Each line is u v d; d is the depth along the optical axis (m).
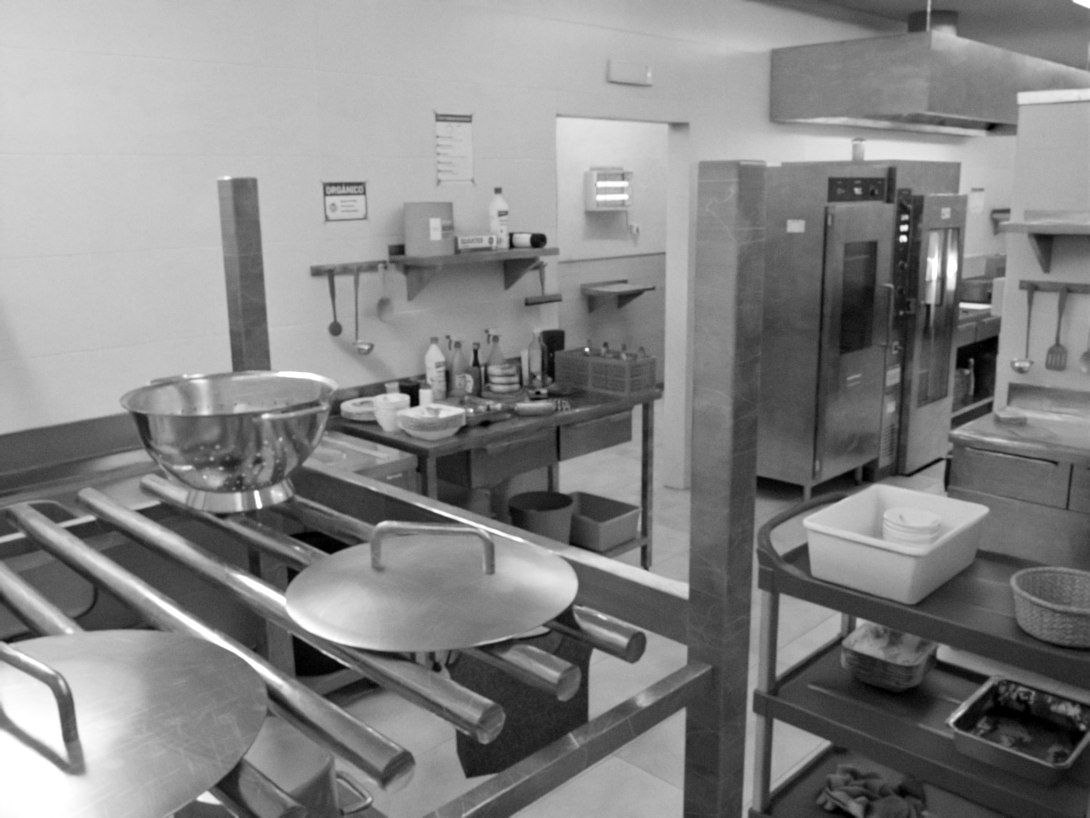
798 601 4.188
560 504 4.232
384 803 2.838
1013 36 7.522
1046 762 1.990
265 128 3.518
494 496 4.443
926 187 5.687
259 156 3.519
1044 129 3.659
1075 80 6.787
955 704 2.350
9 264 2.972
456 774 2.978
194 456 0.886
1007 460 3.371
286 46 3.528
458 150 4.168
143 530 0.901
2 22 2.856
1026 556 3.411
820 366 5.139
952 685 2.440
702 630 0.710
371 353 4.000
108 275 3.194
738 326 0.650
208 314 3.466
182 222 3.348
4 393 3.015
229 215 1.102
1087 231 3.378
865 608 2.142
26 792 0.474
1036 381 3.834
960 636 1.995
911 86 5.191
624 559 4.691
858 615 2.157
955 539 2.217
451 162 4.150
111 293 3.209
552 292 4.710
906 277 5.656
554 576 0.753
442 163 4.118
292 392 1.053
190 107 3.307
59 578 2.563
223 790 0.513
